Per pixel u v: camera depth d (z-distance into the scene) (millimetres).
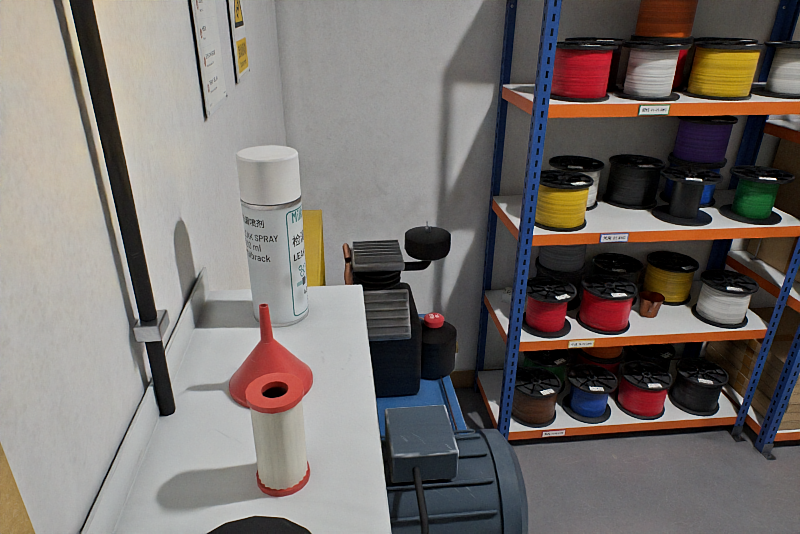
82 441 381
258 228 603
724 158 2155
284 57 1977
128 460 439
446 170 2220
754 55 1753
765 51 2159
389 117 2106
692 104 1770
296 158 595
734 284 2190
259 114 1370
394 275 1467
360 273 1439
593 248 2445
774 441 2391
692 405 2380
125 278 468
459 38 2014
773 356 2298
